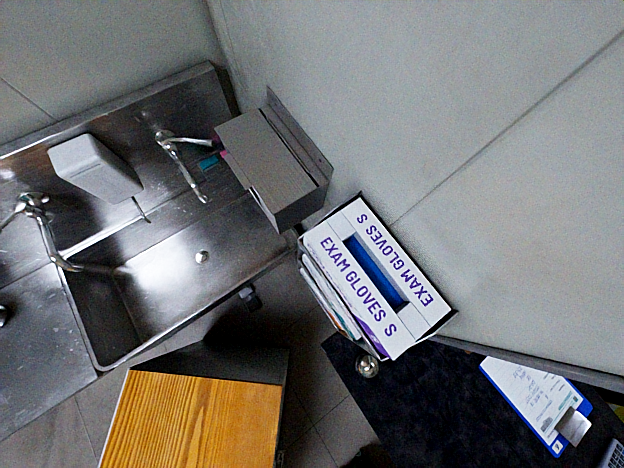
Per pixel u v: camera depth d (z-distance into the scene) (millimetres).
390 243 393
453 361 817
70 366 801
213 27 619
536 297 235
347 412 1558
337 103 342
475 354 827
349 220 402
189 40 611
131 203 899
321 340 1685
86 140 597
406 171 296
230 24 518
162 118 698
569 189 166
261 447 850
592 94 134
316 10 279
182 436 849
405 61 218
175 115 714
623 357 196
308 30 310
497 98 173
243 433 860
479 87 179
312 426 1525
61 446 1434
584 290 193
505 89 166
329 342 816
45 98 540
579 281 193
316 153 492
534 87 153
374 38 233
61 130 579
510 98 166
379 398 771
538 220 194
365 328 384
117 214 903
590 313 199
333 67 307
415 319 358
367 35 238
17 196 639
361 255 408
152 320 1064
